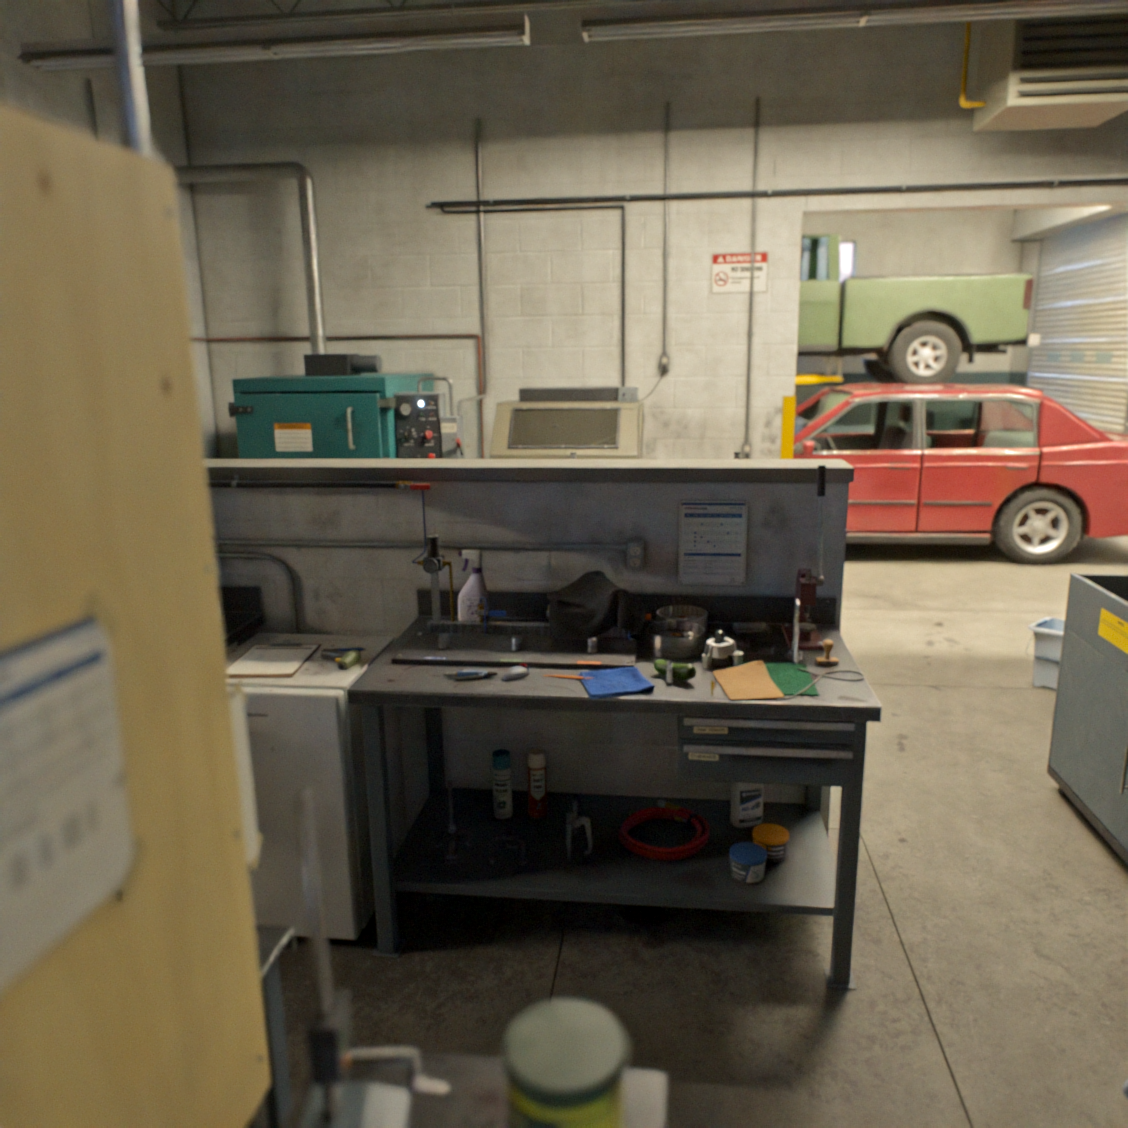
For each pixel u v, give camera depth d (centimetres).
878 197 550.9
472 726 328.6
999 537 747.2
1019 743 413.9
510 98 562.8
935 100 535.2
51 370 79.2
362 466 309.9
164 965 98.3
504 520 309.2
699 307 578.2
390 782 304.3
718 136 553.7
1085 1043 235.4
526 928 285.5
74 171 81.8
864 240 1397.6
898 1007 249.1
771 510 297.6
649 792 326.3
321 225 594.7
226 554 322.3
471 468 305.1
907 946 274.5
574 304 587.0
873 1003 250.8
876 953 271.5
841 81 538.7
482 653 274.6
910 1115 214.0
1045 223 1167.2
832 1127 211.0
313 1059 99.1
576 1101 84.4
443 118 570.2
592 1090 84.7
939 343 1091.3
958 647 547.5
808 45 536.4
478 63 560.3
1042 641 474.3
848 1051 233.7
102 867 87.0
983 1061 229.9
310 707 257.6
